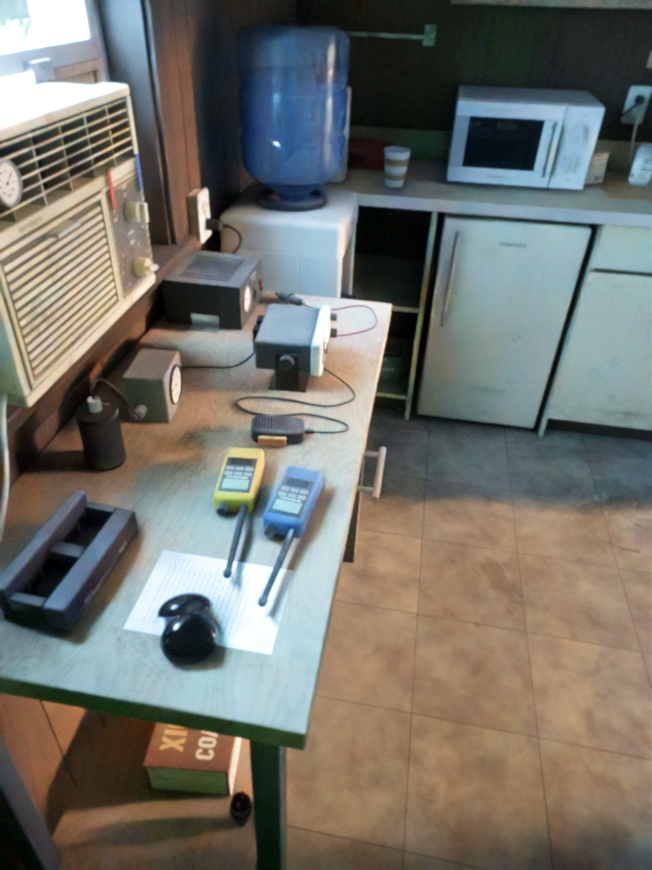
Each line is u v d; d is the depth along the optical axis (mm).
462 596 1869
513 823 1378
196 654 691
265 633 736
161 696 670
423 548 2020
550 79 2265
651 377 2282
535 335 2273
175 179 1359
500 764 1477
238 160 1826
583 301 2164
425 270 2218
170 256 1355
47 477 948
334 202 1711
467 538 2061
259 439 1003
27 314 814
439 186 2160
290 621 751
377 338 1339
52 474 954
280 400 1135
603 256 2066
